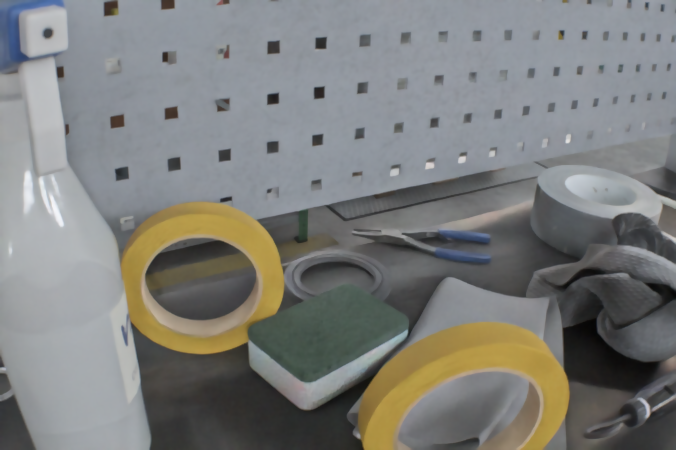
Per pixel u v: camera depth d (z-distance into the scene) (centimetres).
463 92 54.7
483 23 52.5
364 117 50.4
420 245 57.7
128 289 40.0
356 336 41.3
